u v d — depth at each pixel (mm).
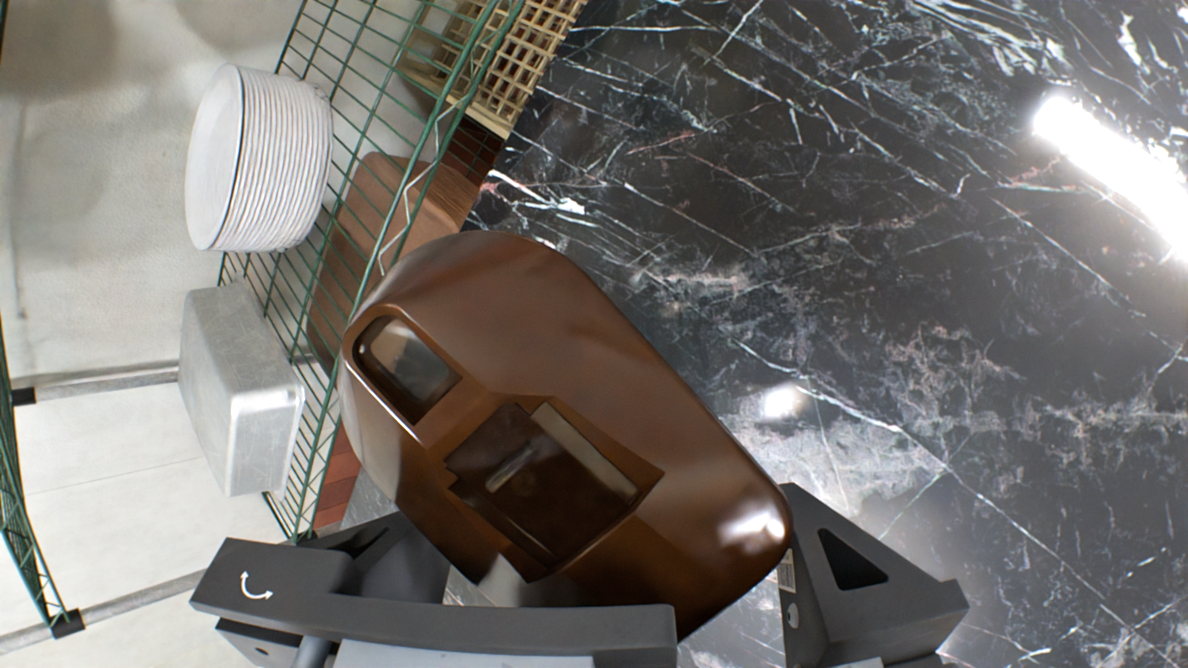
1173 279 143
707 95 247
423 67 881
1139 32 135
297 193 507
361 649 64
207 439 638
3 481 345
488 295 89
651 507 95
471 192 920
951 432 203
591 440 93
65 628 372
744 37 234
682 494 98
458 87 955
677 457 98
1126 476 158
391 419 84
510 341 89
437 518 98
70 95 429
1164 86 133
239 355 614
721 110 245
